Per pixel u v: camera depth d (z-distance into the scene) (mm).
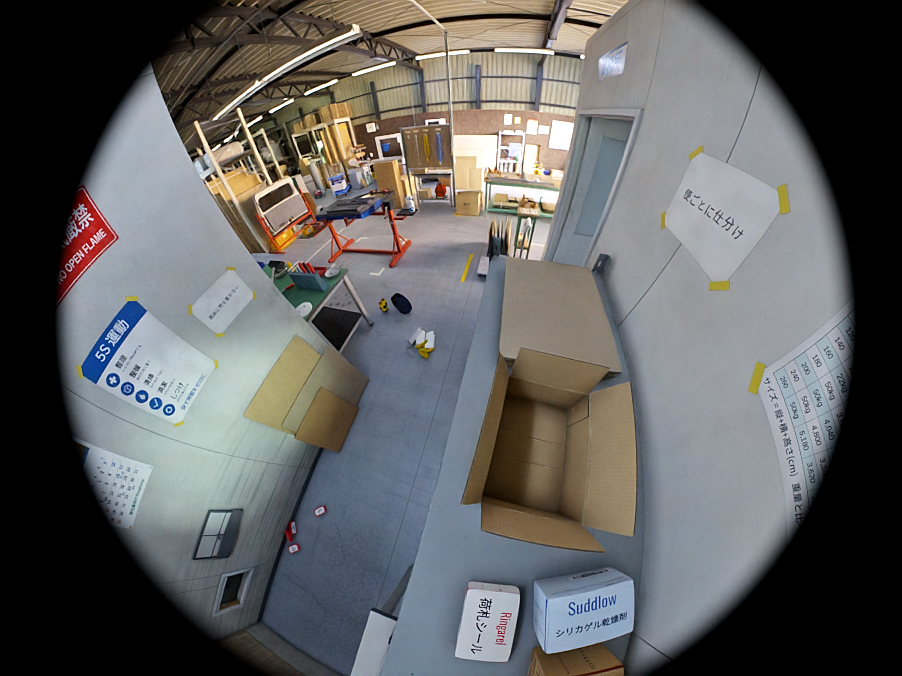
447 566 279
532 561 273
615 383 491
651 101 377
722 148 199
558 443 412
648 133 435
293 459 1252
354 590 888
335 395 1586
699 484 210
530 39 2770
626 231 625
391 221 2942
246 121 5198
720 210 241
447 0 1471
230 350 814
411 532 1200
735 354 213
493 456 407
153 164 295
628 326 578
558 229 1806
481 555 290
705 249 292
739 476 143
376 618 464
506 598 216
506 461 399
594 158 1225
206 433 661
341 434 1614
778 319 137
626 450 244
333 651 513
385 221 4411
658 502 284
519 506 315
